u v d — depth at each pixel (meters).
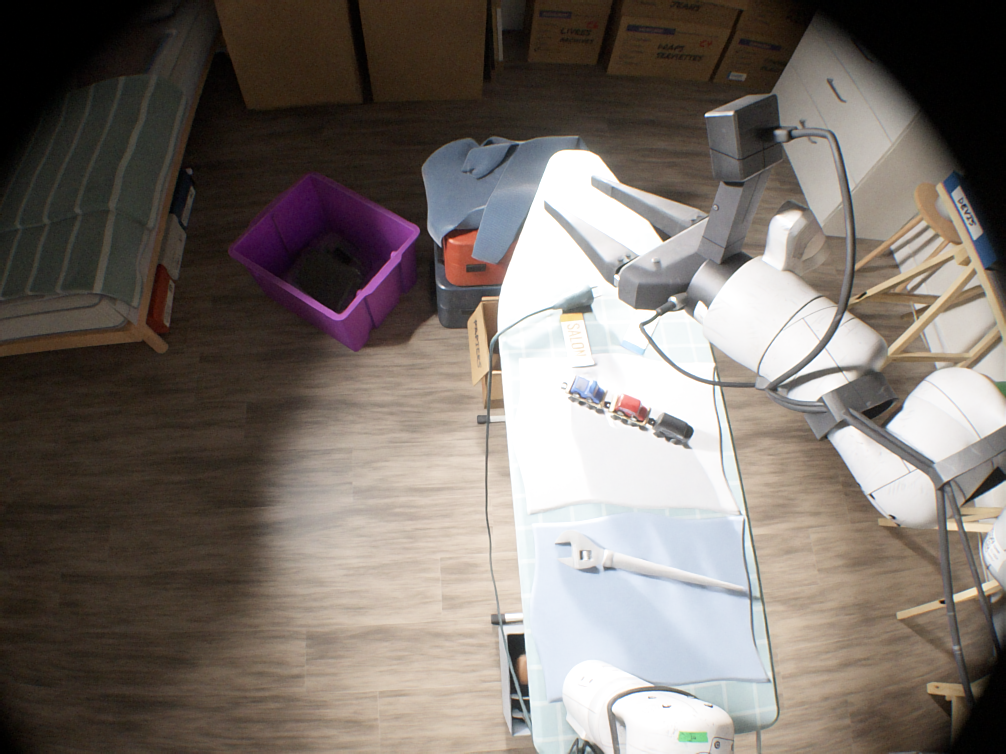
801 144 1.963
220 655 1.432
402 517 1.576
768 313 0.312
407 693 1.428
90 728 1.340
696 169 2.063
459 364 1.739
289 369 1.708
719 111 0.259
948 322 1.756
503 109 2.116
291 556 1.527
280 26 1.666
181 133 1.716
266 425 1.646
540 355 0.818
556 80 2.193
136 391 1.663
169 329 1.734
